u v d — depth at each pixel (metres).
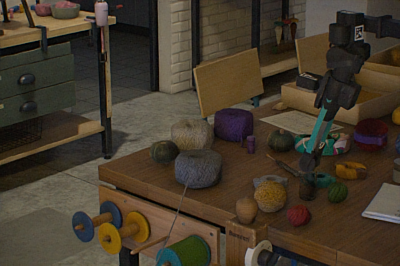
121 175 2.015
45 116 4.299
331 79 1.735
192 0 5.198
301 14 6.251
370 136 2.119
